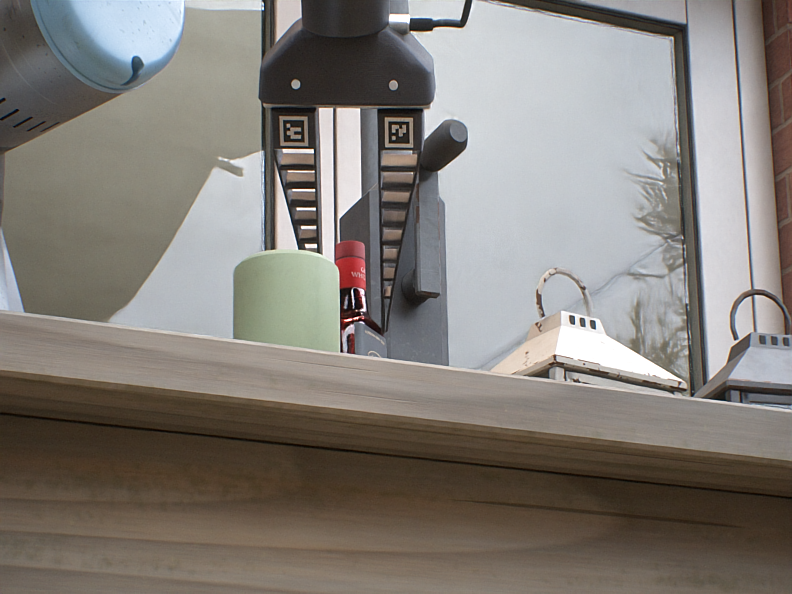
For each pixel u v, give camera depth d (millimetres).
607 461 1114
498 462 1111
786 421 1134
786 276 3538
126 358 984
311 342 1163
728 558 1161
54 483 1010
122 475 1026
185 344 998
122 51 1057
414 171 1365
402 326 1490
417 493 1091
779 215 3575
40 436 1013
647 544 1141
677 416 1105
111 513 1018
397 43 1328
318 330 1168
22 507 1001
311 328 1165
